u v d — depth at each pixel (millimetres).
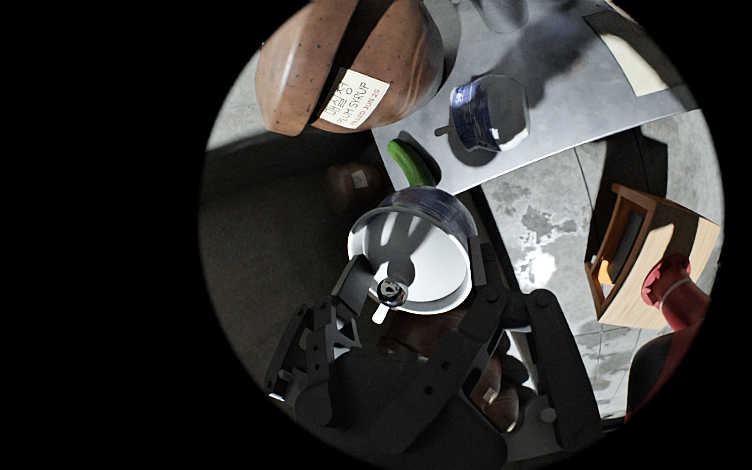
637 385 104
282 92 72
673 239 262
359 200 692
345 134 676
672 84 84
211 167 184
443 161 310
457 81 245
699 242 205
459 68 234
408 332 570
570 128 202
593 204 673
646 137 451
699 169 313
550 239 824
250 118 227
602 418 1112
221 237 301
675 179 420
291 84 72
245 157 322
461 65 230
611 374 859
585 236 734
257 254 456
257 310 376
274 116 87
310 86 85
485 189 894
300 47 53
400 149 297
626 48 103
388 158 366
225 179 289
